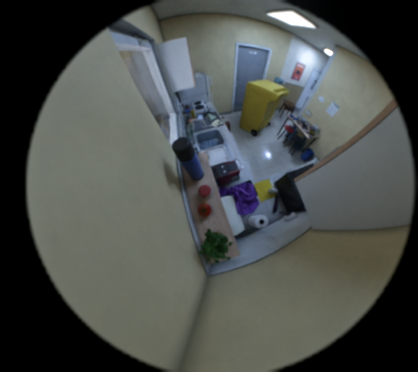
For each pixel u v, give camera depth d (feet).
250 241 2.103
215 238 1.020
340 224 0.684
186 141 0.989
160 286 0.357
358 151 0.380
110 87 0.245
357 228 0.437
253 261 1.175
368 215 0.322
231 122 8.616
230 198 2.882
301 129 5.252
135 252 0.345
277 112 9.567
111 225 0.274
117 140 0.403
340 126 3.212
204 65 4.112
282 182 2.958
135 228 0.423
